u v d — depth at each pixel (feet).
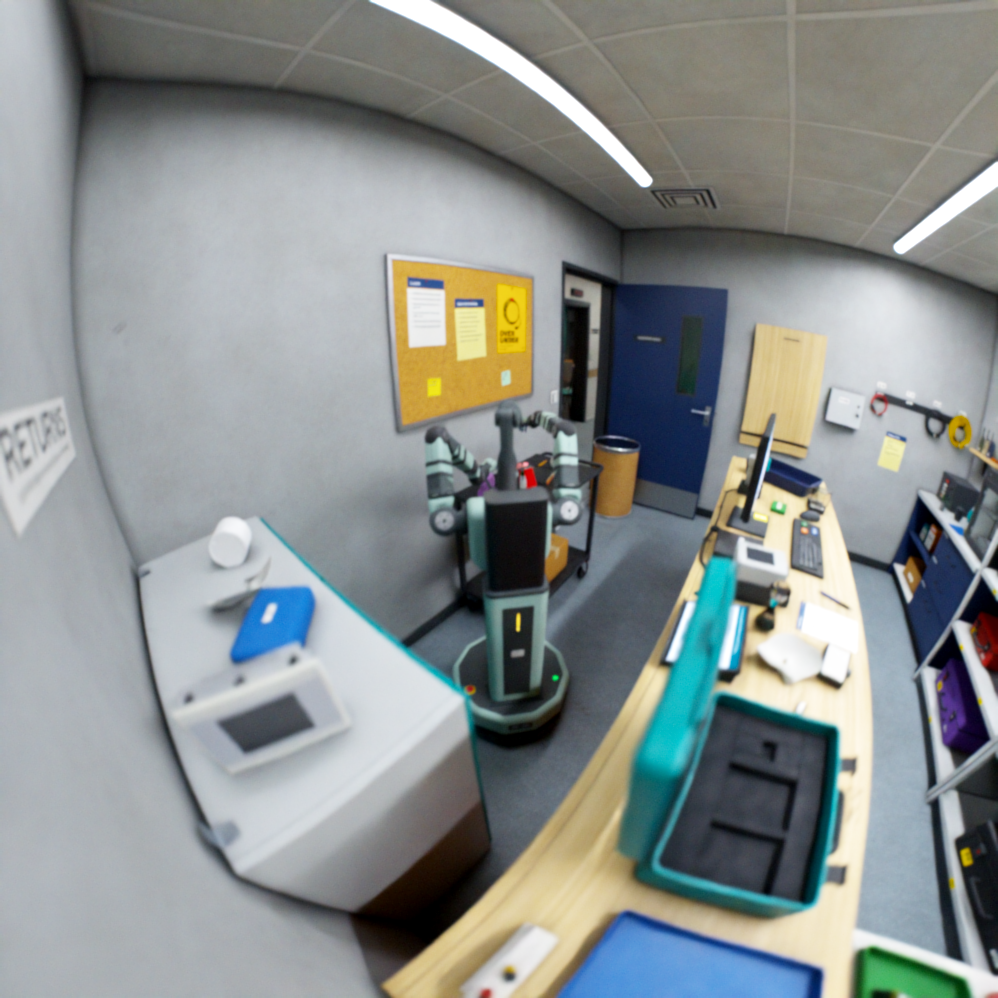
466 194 4.690
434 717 1.584
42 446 0.858
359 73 2.163
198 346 2.701
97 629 1.011
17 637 0.362
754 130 2.733
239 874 0.684
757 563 2.899
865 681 1.894
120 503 2.359
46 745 0.285
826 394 7.329
